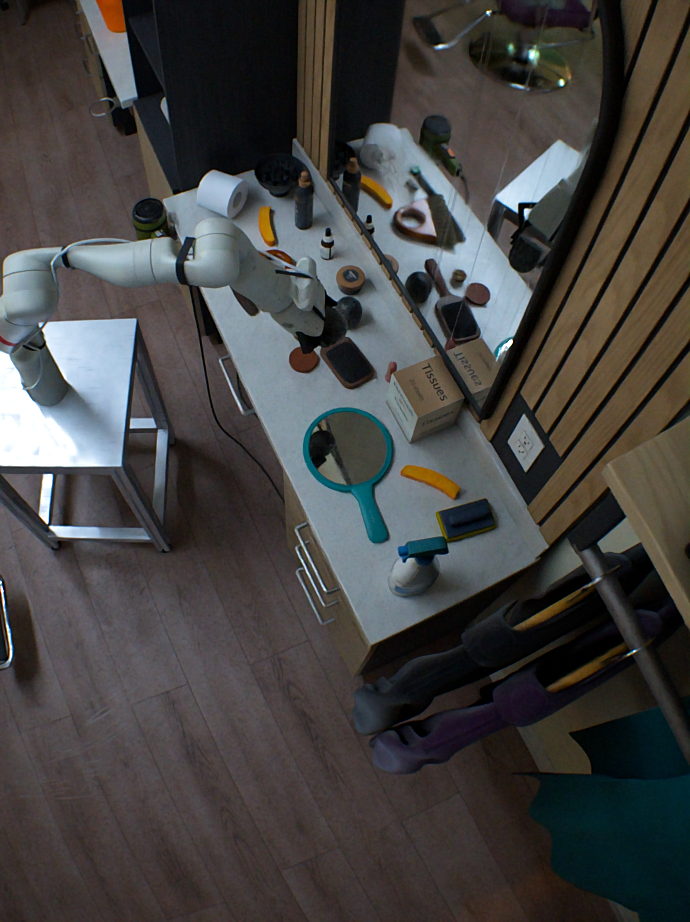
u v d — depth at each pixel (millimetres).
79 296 2658
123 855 1732
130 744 1909
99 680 1997
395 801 1870
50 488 2140
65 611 2092
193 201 1847
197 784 1866
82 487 2295
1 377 1692
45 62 3424
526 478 1377
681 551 550
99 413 1659
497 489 1489
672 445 597
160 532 2048
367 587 1391
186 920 1644
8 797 1778
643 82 689
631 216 812
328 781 1895
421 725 974
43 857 1695
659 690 647
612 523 644
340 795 1875
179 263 1014
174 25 1400
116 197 2912
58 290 1076
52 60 3432
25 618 2068
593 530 682
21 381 1583
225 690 2013
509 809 1858
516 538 1450
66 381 1695
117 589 2141
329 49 1440
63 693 1966
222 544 2233
